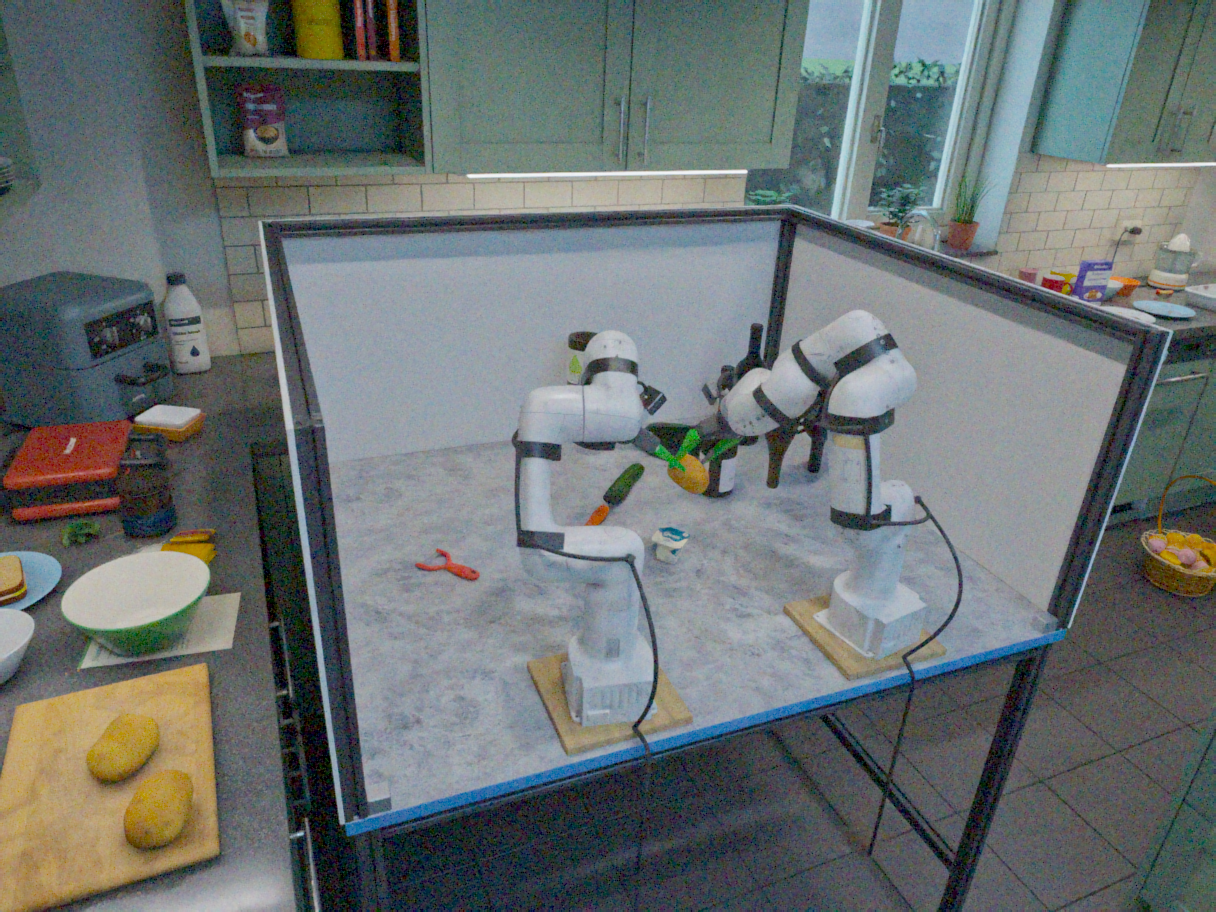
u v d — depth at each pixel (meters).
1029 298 1.485
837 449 1.254
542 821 2.134
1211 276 3.901
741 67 2.337
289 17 2.136
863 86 3.086
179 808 0.971
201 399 2.147
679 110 2.320
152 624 1.211
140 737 1.056
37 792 1.027
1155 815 2.236
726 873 2.024
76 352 1.822
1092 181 3.461
